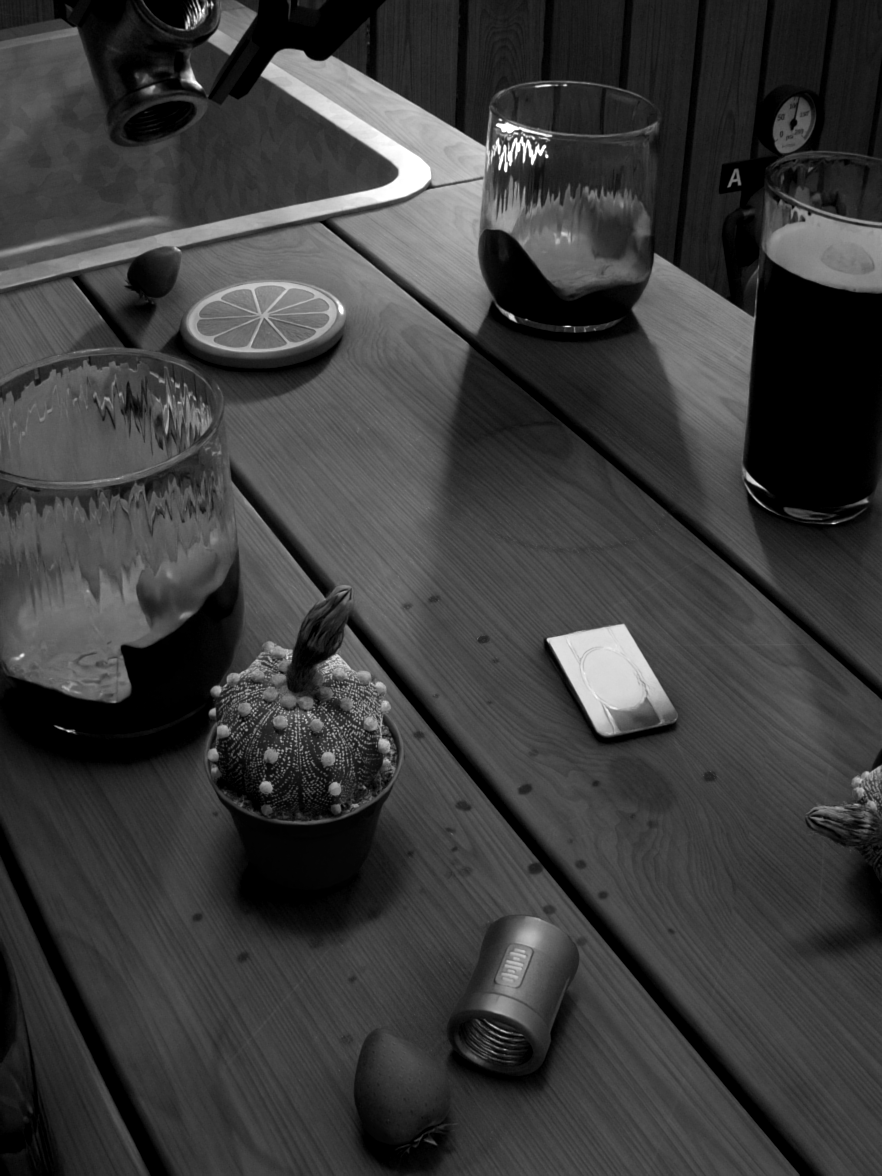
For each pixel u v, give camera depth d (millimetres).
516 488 580
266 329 664
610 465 595
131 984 386
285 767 375
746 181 1478
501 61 1442
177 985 386
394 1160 346
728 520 567
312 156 935
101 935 399
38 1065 363
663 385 648
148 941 398
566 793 449
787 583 536
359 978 391
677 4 1507
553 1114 358
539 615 517
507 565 540
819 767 460
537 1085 365
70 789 443
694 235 1707
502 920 379
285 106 953
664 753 464
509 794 448
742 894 417
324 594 534
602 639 498
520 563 541
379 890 416
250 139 1015
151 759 455
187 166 1134
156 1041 372
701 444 610
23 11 1168
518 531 557
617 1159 347
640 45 1515
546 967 367
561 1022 381
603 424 620
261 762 375
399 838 432
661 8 1500
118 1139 347
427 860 426
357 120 902
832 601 528
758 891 418
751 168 1471
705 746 466
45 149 1103
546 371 655
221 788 392
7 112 1072
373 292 713
